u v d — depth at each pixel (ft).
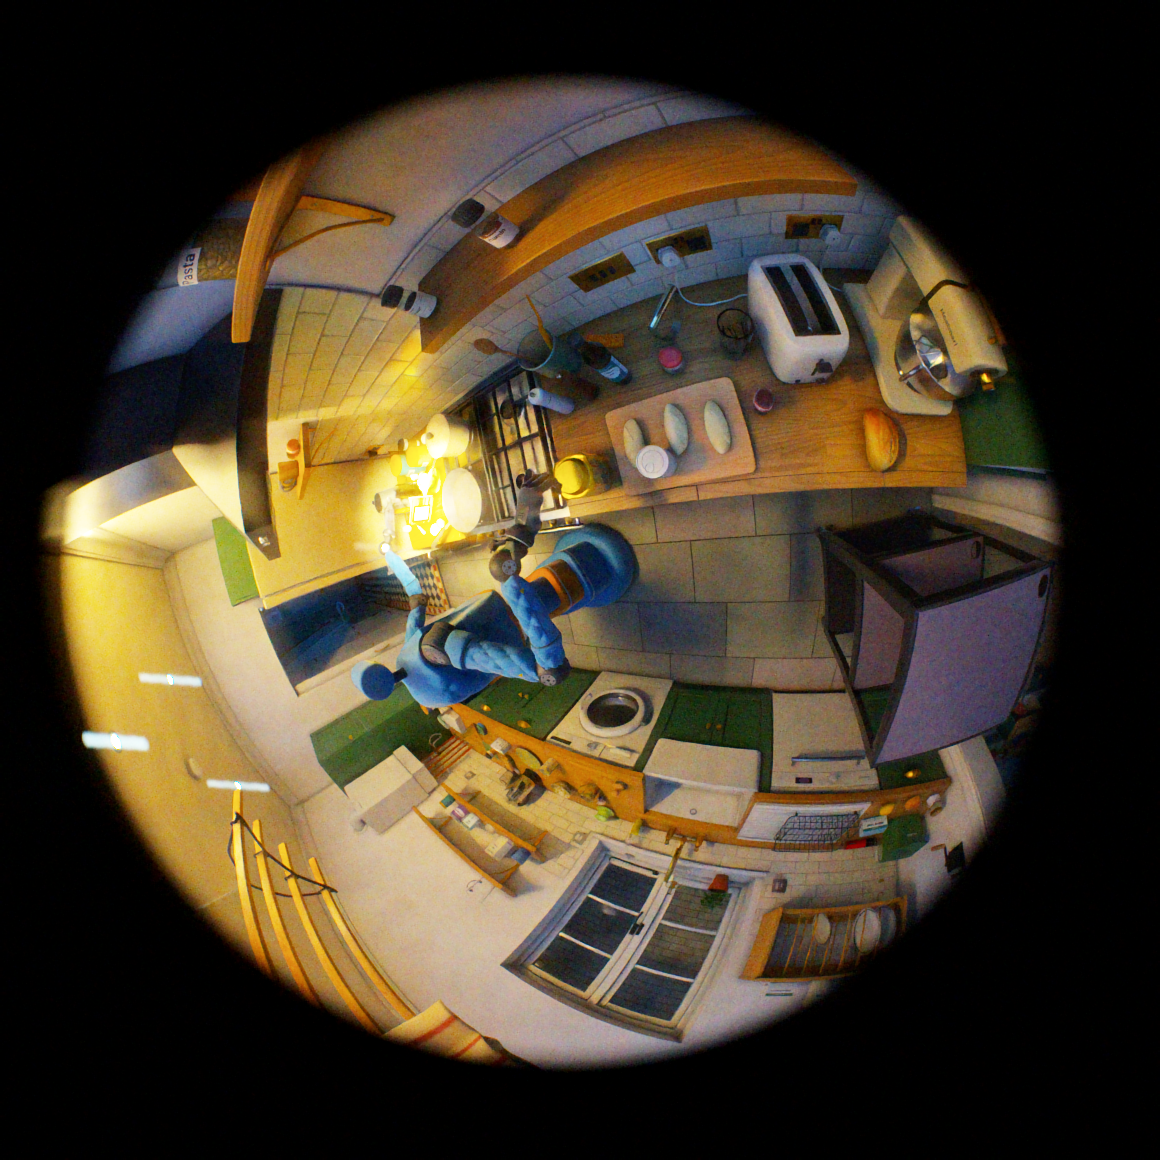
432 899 2.508
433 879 2.994
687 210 0.614
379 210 0.378
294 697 5.054
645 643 6.268
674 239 0.891
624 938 1.910
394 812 4.425
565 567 4.860
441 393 2.927
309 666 7.867
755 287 0.894
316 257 0.457
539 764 5.009
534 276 1.313
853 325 0.805
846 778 1.964
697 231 0.778
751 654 4.879
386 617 13.069
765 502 4.021
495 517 3.395
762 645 4.699
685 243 0.921
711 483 2.044
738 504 4.317
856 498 2.967
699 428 1.885
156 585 1.606
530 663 2.204
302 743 4.882
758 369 1.484
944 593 0.755
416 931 1.685
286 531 3.069
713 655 5.385
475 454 3.449
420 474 3.826
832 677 3.852
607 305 1.790
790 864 1.947
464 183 0.396
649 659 6.331
